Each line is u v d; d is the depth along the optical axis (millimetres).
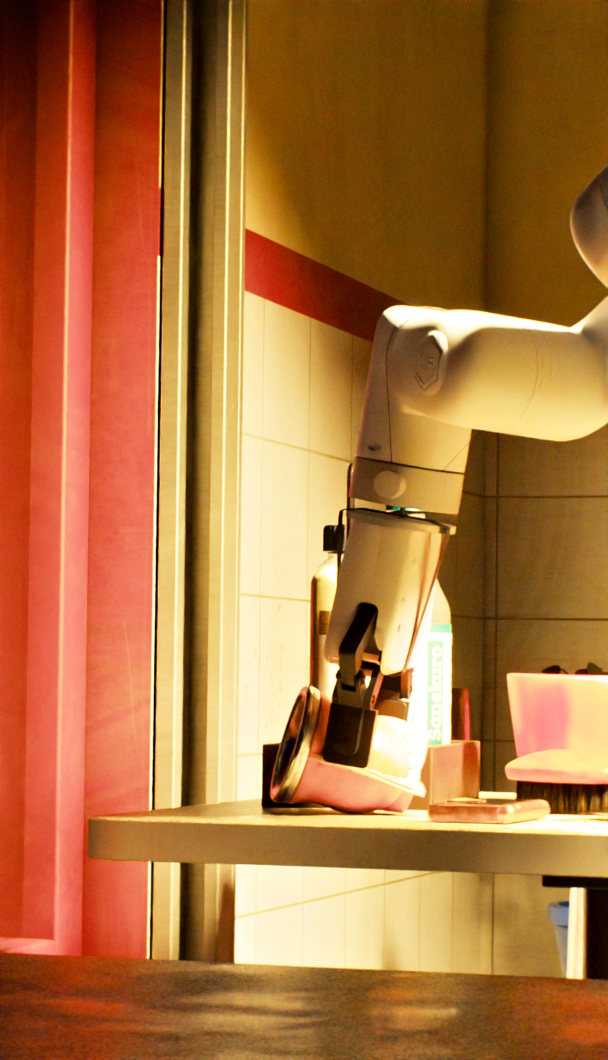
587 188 1823
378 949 3250
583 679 2166
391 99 3303
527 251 3714
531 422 1927
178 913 2566
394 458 1968
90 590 2588
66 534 2539
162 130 2593
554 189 3707
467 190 3633
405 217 3359
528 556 3696
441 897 3511
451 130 3558
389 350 1967
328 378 3071
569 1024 796
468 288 3638
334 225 3092
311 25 3015
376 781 1993
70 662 2547
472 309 3657
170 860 1894
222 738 2549
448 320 1906
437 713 2255
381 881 3262
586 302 3687
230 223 2571
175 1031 768
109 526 2585
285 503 2931
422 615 1993
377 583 1961
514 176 3724
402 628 1971
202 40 2620
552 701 2173
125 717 2572
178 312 2574
